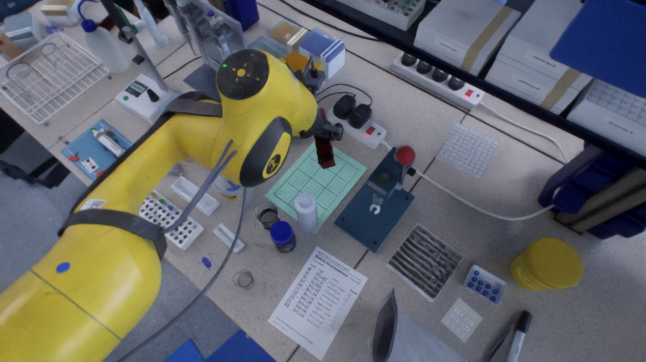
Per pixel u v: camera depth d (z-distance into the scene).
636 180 0.673
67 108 1.110
